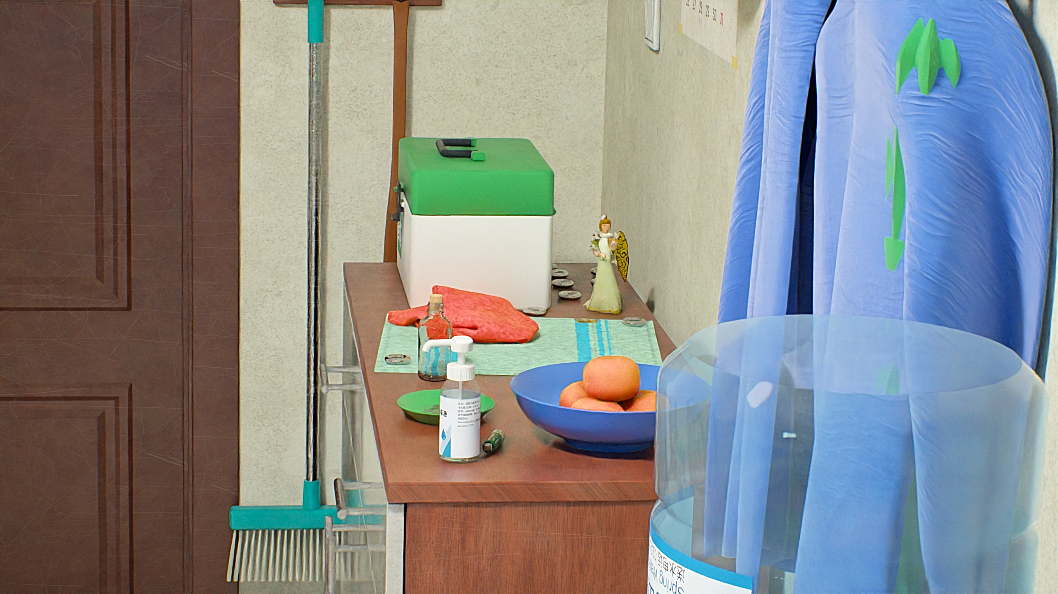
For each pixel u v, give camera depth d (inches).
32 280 156.47
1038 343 68.29
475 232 127.47
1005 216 69.24
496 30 149.88
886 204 70.33
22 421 158.29
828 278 77.36
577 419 100.55
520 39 150.17
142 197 156.27
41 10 152.85
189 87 148.41
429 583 98.94
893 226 69.79
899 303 69.88
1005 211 69.20
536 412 101.81
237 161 149.28
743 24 109.75
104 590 161.45
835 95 76.33
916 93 68.58
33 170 154.92
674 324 127.04
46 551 160.33
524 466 100.43
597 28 150.57
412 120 150.46
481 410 108.11
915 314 68.05
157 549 161.35
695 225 121.23
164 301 157.87
